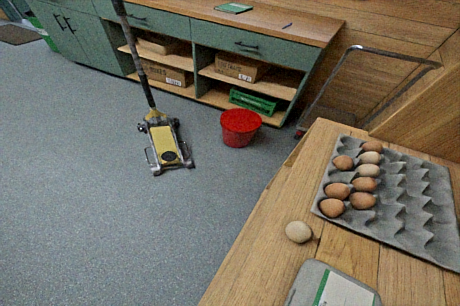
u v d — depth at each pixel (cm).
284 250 36.6
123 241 105.8
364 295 27.5
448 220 41.1
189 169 139.6
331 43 143.3
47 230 106.2
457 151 52.7
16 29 261.3
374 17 122.9
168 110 179.8
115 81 202.9
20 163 131.4
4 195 116.6
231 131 133.8
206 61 158.7
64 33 177.8
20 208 112.5
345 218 41.6
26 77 194.6
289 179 47.2
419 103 47.1
